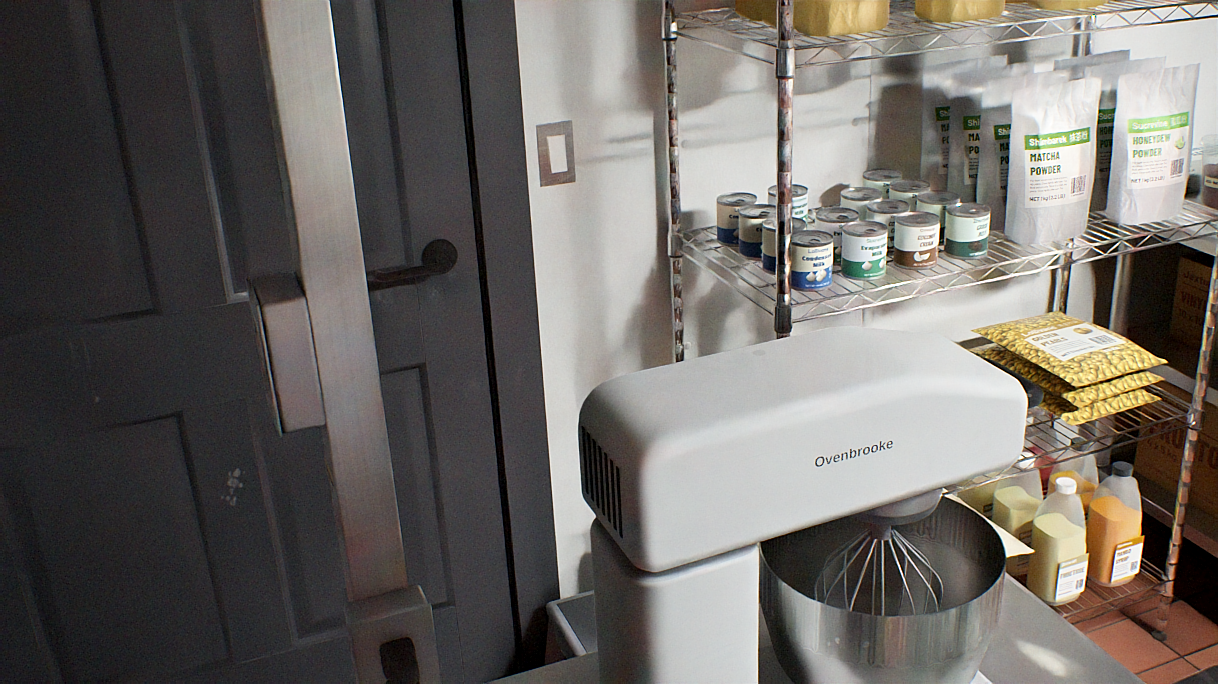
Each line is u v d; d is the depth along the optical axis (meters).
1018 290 2.718
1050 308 2.775
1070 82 2.084
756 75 2.277
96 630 2.180
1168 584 2.564
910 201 2.206
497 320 2.243
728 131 2.297
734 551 0.941
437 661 1.067
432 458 2.319
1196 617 2.690
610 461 0.896
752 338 2.488
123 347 2.017
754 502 0.908
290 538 2.266
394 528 1.048
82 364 2.001
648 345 2.399
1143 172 2.185
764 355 0.981
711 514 0.897
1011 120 2.061
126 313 2.007
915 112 2.442
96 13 1.826
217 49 1.909
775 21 1.926
